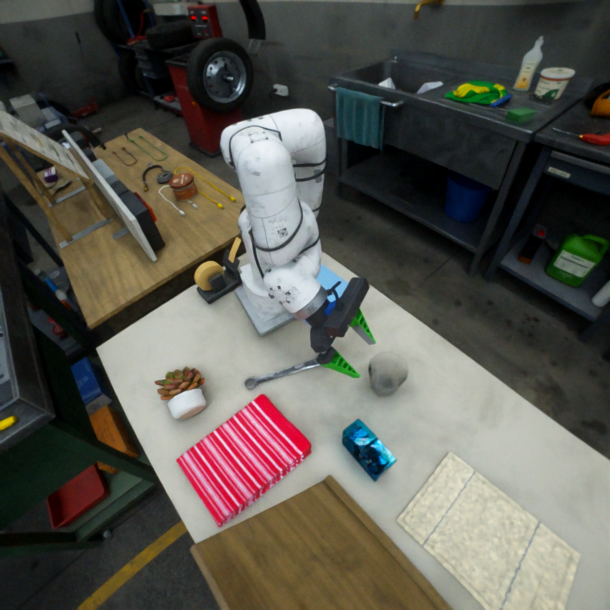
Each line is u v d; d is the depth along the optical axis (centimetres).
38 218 285.1
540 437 59.2
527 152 171.7
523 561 47.2
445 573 47.6
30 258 152.9
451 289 183.6
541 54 135.7
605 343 150.6
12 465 72.2
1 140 279.6
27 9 393.8
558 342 154.2
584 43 131.1
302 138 49.6
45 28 410.5
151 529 119.1
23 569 113.7
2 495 75.4
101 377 145.8
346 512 53.0
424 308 177.2
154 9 382.9
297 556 37.7
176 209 119.1
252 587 30.3
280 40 267.5
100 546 115.9
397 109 160.4
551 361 148.2
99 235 114.6
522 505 52.3
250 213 48.1
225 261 92.3
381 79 202.8
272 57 288.3
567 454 56.6
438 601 44.5
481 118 129.5
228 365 77.6
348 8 203.0
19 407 63.3
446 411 65.4
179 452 65.0
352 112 174.8
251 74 268.6
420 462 59.5
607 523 49.6
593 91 124.8
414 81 190.2
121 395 74.5
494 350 156.1
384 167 236.9
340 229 225.6
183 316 88.5
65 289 189.5
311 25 233.8
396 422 65.2
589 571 46.4
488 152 136.4
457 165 152.9
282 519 42.3
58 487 87.5
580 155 113.4
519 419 62.1
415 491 56.3
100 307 91.0
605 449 120.8
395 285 189.4
